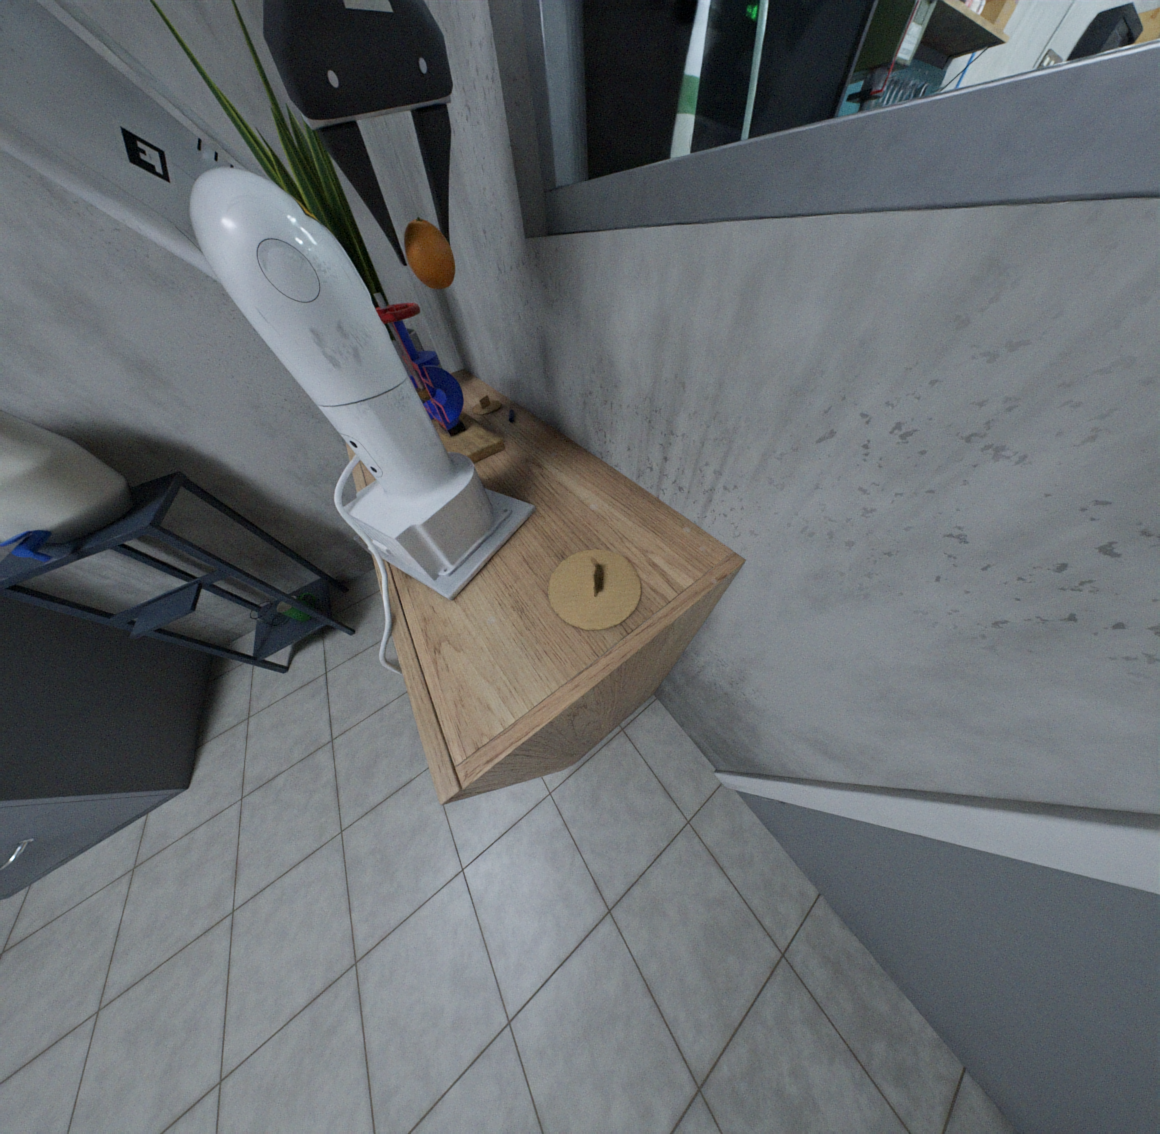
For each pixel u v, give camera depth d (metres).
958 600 0.175
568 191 0.286
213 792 0.851
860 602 0.229
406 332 0.388
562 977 0.592
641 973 0.588
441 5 0.254
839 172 0.147
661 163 0.210
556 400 0.475
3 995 0.613
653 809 0.763
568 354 0.382
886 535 0.190
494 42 0.232
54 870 0.752
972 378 0.129
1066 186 0.105
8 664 0.679
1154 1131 0.240
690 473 0.314
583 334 0.337
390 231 0.239
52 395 0.614
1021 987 0.286
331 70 0.159
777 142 0.159
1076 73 0.094
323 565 1.244
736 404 0.231
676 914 0.638
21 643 0.715
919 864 0.322
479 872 0.707
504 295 0.435
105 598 0.873
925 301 0.129
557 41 0.233
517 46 0.240
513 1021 0.560
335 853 0.746
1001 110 0.107
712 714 0.616
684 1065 0.513
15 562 0.570
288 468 0.962
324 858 0.740
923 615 0.195
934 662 0.204
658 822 0.745
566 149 0.280
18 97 0.130
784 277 0.166
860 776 0.329
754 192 0.178
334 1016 0.576
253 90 0.542
